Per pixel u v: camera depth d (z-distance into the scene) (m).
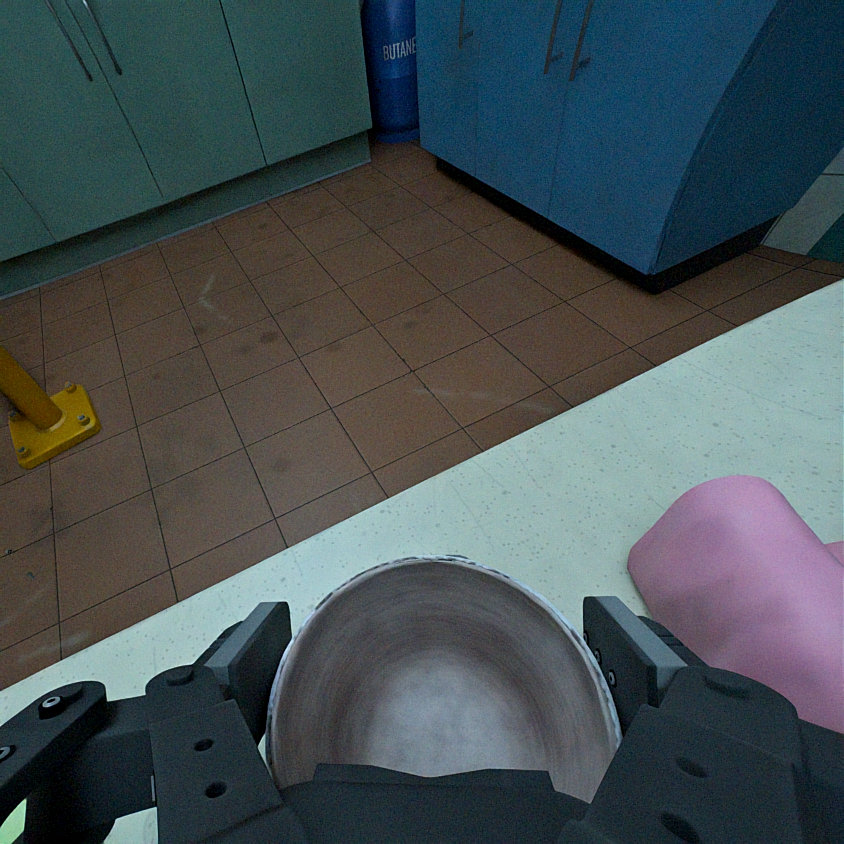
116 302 1.840
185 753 0.063
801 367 0.223
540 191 1.518
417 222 1.844
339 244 1.837
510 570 0.187
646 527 0.189
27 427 1.425
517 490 0.208
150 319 1.730
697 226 1.247
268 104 1.876
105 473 1.305
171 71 1.707
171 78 1.717
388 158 2.236
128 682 0.184
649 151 1.160
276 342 1.536
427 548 0.198
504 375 1.291
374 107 2.239
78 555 1.155
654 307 1.357
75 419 1.412
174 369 1.533
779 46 1.012
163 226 2.065
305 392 1.375
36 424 1.381
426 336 1.438
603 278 1.469
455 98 1.697
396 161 2.203
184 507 1.192
